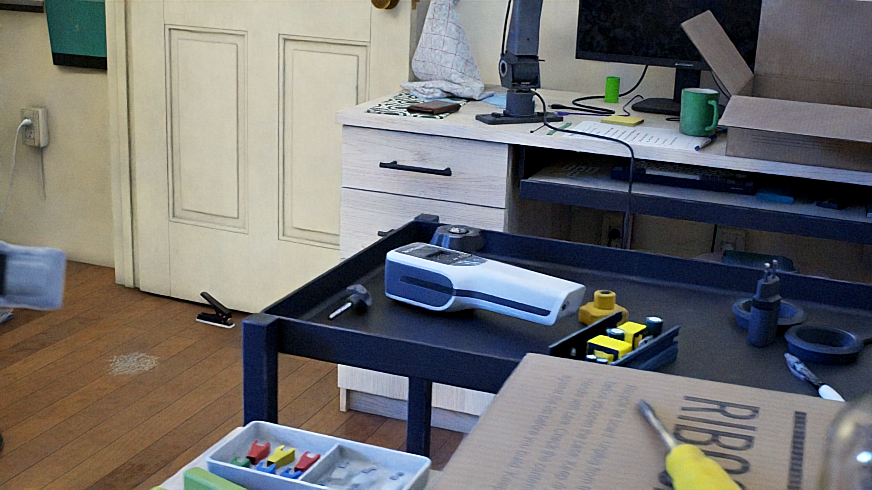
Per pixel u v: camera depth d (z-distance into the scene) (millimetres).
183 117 3387
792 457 693
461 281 1180
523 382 788
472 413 2686
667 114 2753
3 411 2755
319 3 3114
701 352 1140
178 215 3488
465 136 2512
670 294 1309
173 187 3469
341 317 1196
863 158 2222
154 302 3535
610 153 2403
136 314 3429
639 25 2792
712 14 2598
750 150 2298
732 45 2585
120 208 3610
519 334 1169
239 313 3473
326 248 3292
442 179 2569
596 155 2792
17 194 3918
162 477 2479
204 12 3265
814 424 738
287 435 1007
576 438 708
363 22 3075
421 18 3228
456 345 1133
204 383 2967
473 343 1140
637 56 2812
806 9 2541
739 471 674
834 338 1167
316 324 1079
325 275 1224
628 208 2395
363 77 3129
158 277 3560
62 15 3600
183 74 3351
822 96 2561
